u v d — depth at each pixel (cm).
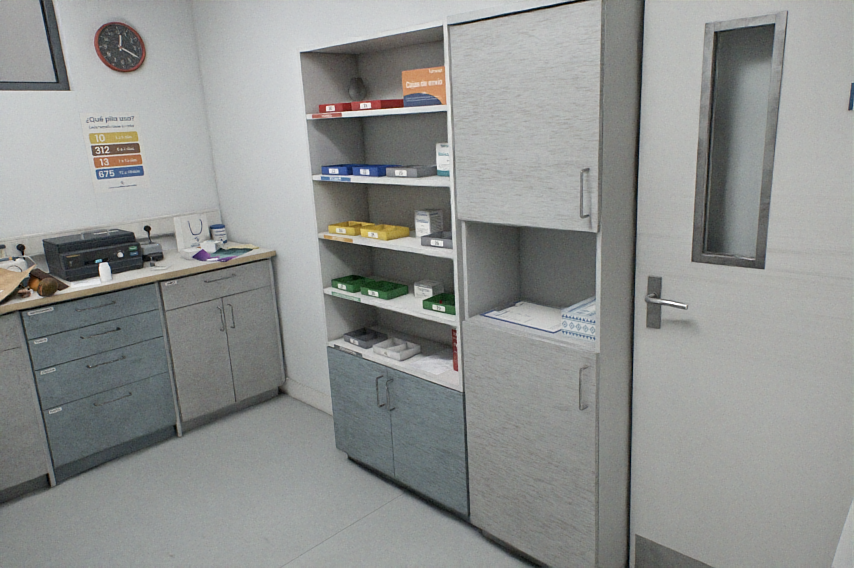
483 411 228.0
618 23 172.5
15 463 291.8
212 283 344.8
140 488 299.6
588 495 202.7
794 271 166.9
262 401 384.5
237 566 242.9
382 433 278.4
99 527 272.5
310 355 365.9
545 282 236.6
